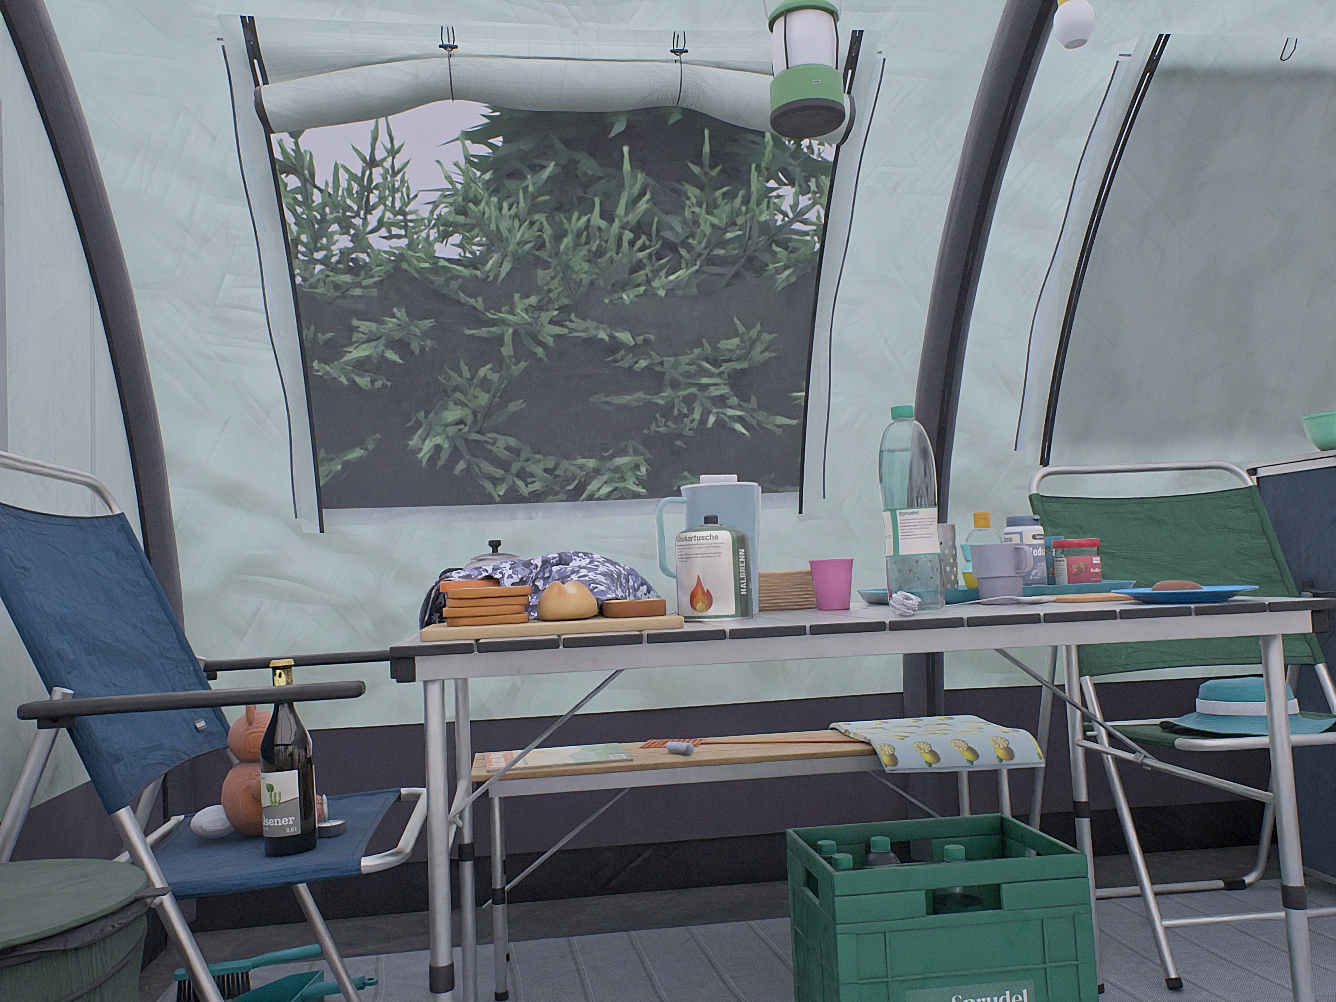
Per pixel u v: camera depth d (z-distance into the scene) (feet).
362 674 8.710
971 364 8.788
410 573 8.633
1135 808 9.613
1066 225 8.244
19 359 6.158
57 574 4.947
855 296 8.368
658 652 4.435
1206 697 7.141
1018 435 9.051
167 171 7.226
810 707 9.248
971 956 5.535
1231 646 7.719
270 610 8.575
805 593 6.095
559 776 6.947
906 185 7.935
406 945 8.018
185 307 7.763
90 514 7.106
